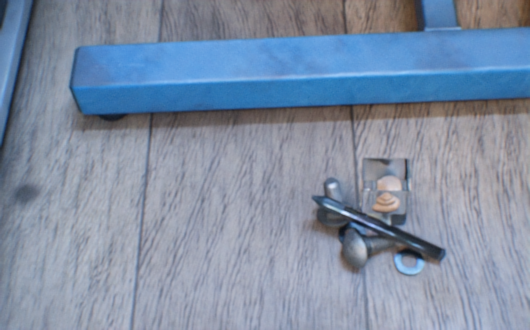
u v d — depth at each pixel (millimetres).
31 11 822
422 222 662
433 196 674
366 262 624
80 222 681
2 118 709
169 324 626
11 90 733
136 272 652
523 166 685
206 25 797
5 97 718
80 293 645
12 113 750
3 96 713
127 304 637
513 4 787
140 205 687
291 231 664
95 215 684
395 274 638
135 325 627
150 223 677
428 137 707
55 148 725
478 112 719
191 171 703
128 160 713
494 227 655
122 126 734
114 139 727
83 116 743
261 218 673
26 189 703
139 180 701
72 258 663
